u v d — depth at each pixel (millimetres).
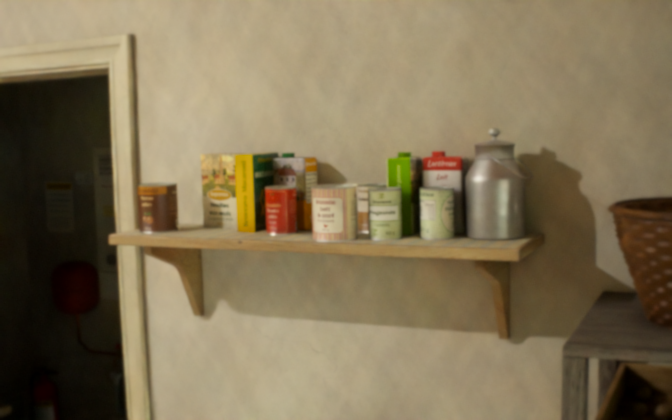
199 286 2359
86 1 2446
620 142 1897
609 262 1933
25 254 5327
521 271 2018
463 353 2096
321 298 2235
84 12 2452
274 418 2329
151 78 2379
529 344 2027
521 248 1778
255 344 2329
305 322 2261
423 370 2142
